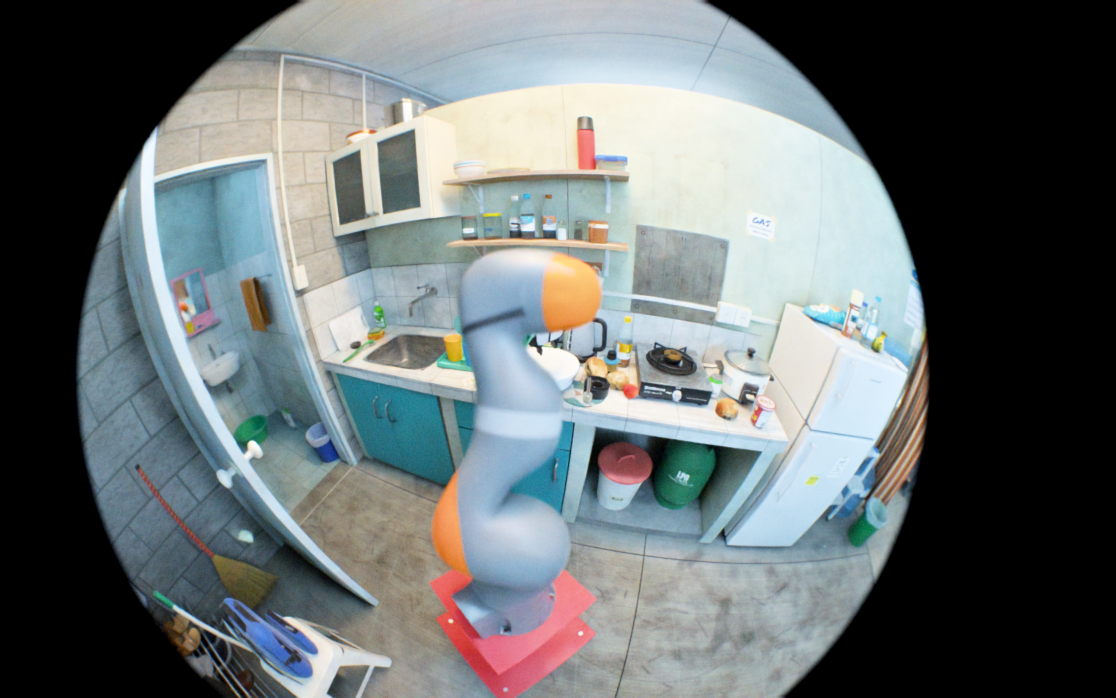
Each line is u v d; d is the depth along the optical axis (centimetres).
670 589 102.8
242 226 135.0
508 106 99.8
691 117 74.5
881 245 48.0
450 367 132.5
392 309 184.8
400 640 91.1
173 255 117.8
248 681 42.5
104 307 32.8
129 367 48.6
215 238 151.3
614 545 130.6
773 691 33.2
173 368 45.5
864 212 48.0
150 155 14.2
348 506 156.9
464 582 69.7
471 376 127.4
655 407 101.4
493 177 104.1
